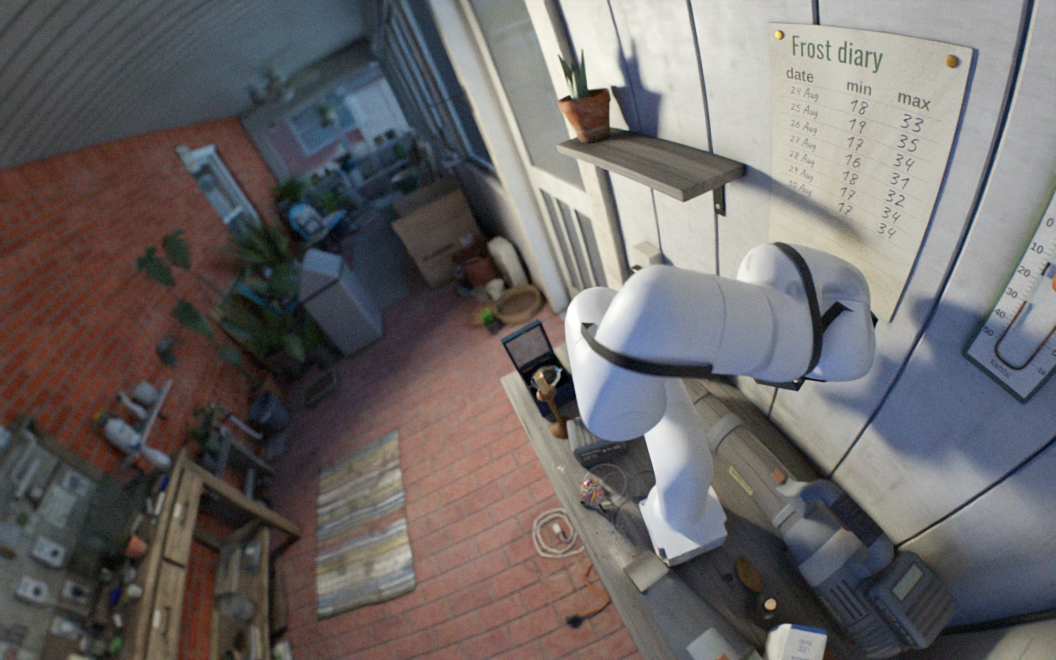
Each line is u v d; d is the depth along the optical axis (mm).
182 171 2627
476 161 2432
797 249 268
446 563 1501
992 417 214
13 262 842
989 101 122
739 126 398
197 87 2160
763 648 424
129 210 1814
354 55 4562
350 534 1732
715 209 545
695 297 242
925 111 175
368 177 5649
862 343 272
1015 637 160
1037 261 130
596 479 741
